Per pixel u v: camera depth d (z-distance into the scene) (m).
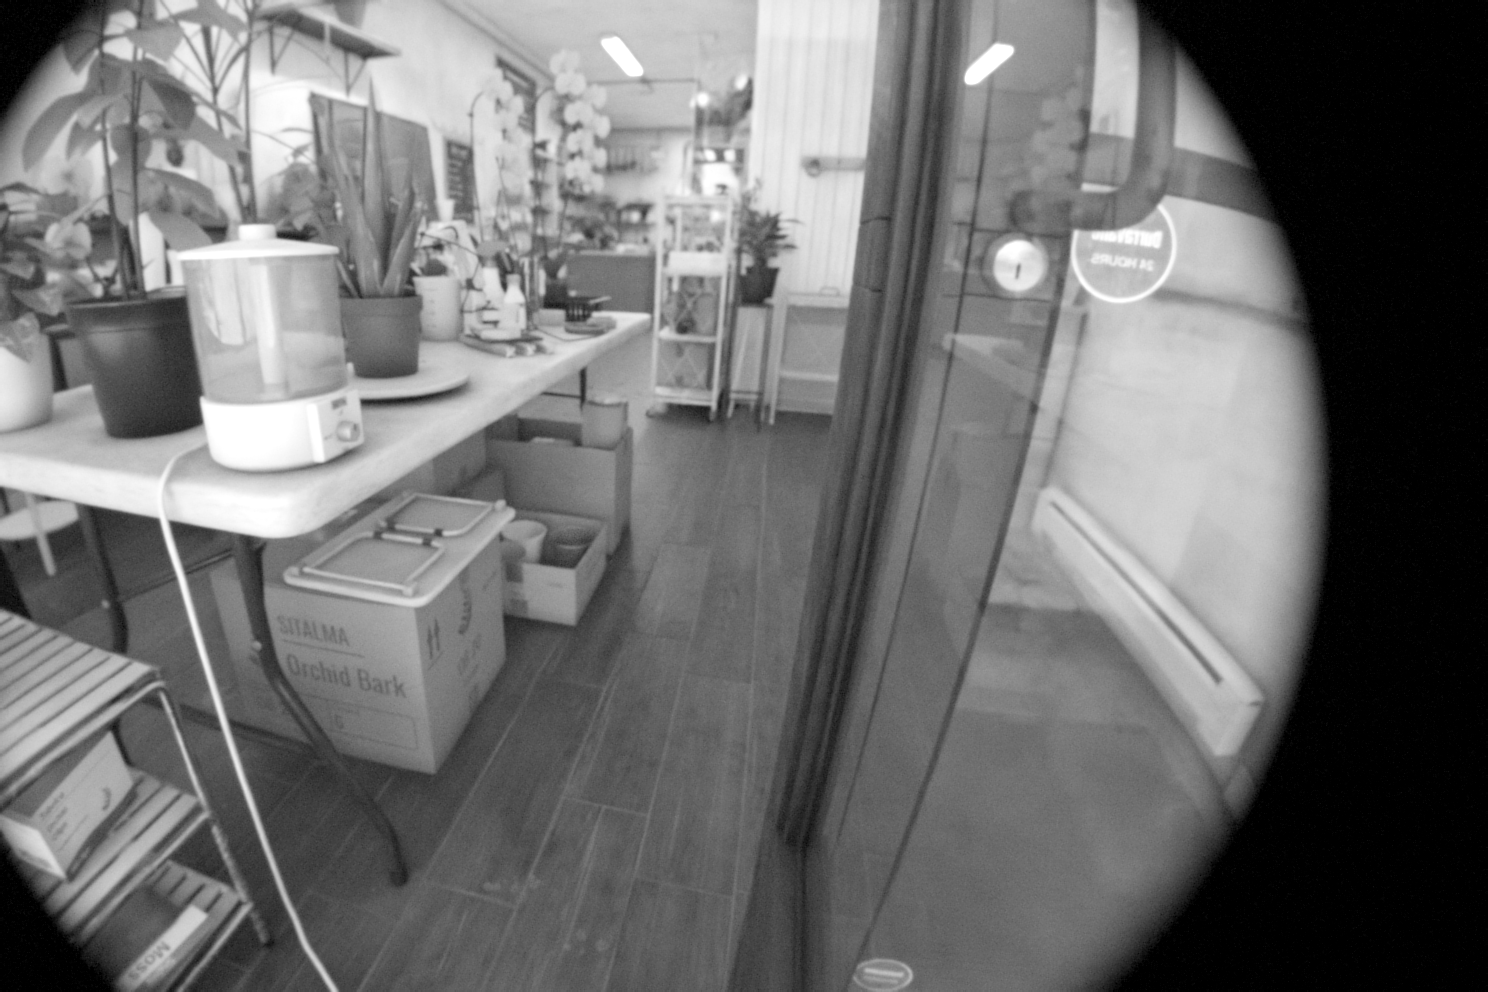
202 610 1.659
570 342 1.517
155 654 1.459
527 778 1.175
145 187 0.758
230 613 1.139
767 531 2.254
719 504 2.485
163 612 1.636
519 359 1.274
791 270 3.794
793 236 3.720
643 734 1.295
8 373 0.713
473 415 0.907
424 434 0.781
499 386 1.027
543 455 1.978
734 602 1.794
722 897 0.948
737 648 1.586
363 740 1.180
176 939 0.693
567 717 1.337
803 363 3.926
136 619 1.594
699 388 3.808
